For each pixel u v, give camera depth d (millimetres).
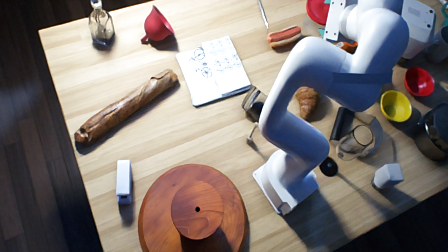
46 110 1935
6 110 1903
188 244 931
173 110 1092
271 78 1188
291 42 1231
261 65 1200
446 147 1089
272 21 1274
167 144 1050
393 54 613
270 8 1294
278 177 969
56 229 1731
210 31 1219
